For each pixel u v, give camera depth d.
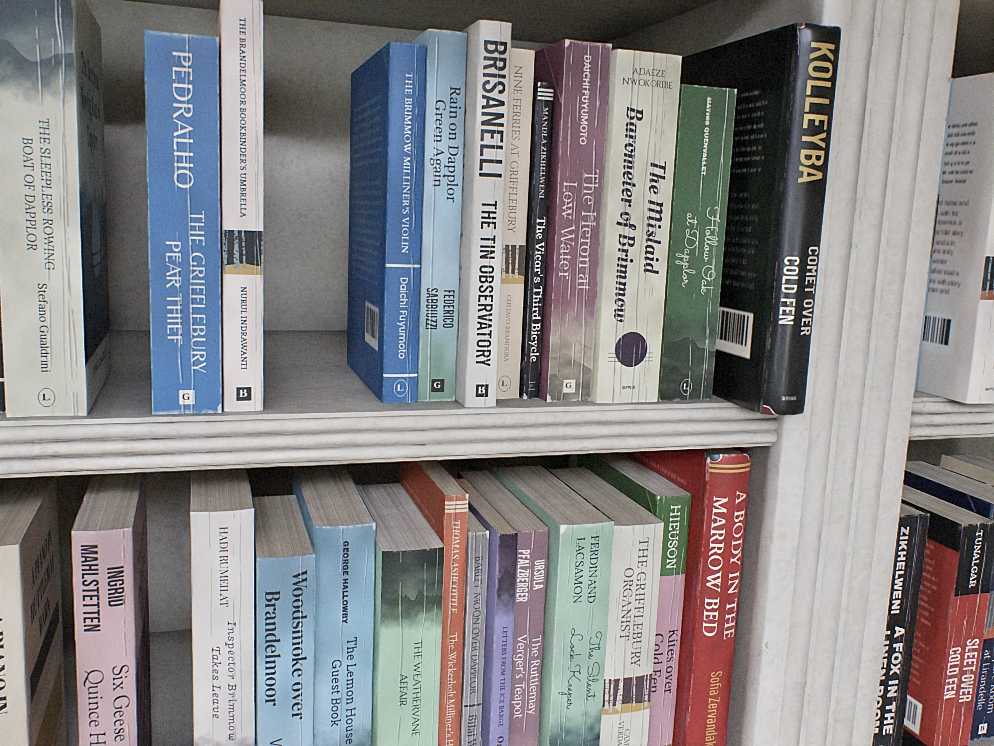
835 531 0.578
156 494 0.766
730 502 0.568
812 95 0.487
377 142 0.508
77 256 0.434
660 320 0.532
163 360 0.452
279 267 0.764
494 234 0.491
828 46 0.484
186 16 0.711
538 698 0.563
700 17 0.637
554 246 0.511
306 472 0.617
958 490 0.667
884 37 0.528
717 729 0.595
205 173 0.444
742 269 0.533
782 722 0.591
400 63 0.475
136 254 0.730
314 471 0.620
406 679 0.529
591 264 0.519
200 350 0.457
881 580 0.590
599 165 0.511
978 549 0.599
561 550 0.536
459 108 0.491
